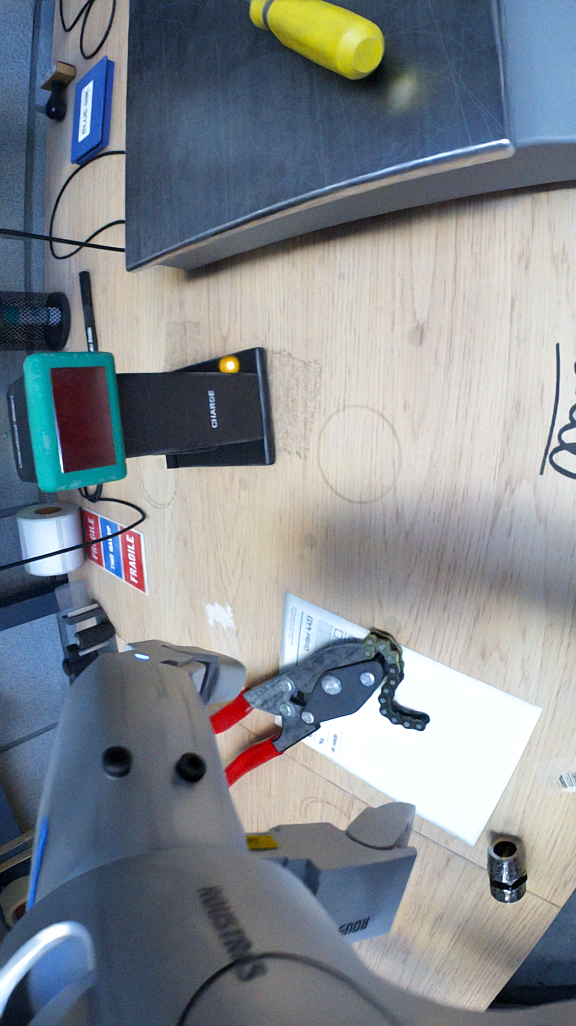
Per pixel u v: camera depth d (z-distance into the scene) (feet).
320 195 0.637
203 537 1.430
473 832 0.941
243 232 0.884
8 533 2.310
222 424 1.005
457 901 1.013
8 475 2.253
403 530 0.945
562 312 0.639
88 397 0.741
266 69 0.628
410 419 0.881
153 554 1.668
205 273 1.184
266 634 1.320
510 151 0.450
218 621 1.471
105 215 1.477
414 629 0.972
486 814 0.908
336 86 0.558
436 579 0.913
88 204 1.548
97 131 1.340
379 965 1.304
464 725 0.922
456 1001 1.075
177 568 1.574
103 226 1.479
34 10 1.609
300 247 0.959
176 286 1.279
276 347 1.074
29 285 2.100
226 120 0.716
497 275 0.696
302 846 0.322
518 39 0.423
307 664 1.143
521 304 0.682
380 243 0.829
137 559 1.754
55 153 1.683
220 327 1.189
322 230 0.910
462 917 1.009
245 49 0.644
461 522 0.851
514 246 0.662
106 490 1.833
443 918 1.057
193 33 0.712
